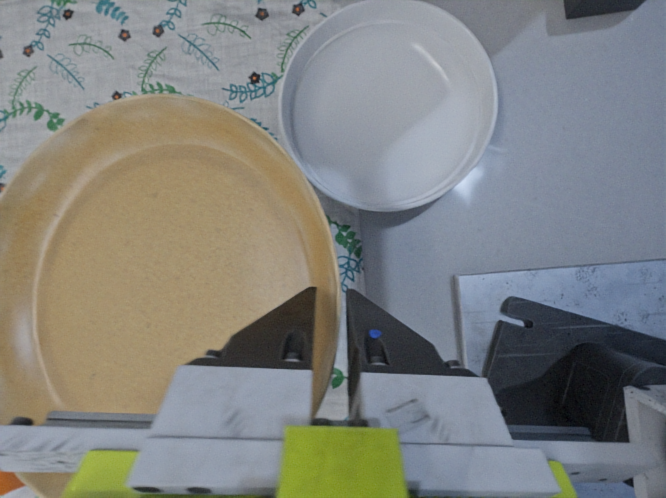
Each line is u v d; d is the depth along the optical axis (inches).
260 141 6.56
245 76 13.10
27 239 8.06
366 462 2.69
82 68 13.77
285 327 4.74
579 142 11.89
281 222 7.01
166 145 7.79
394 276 12.32
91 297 7.82
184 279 7.36
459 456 3.15
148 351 7.38
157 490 2.87
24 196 7.77
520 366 10.94
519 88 12.15
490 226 12.07
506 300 11.31
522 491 2.96
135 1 13.66
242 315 6.98
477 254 12.08
